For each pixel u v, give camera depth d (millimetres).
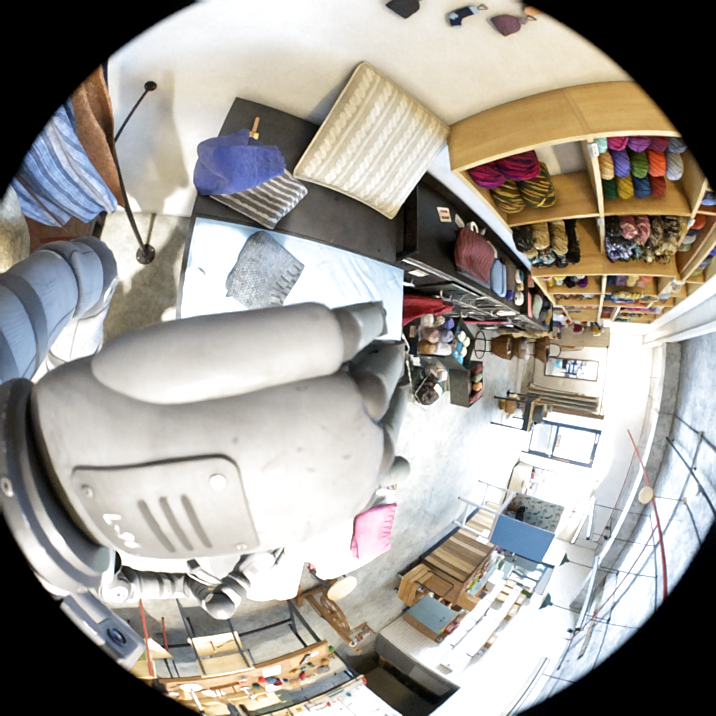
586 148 326
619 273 718
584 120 242
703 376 1001
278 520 51
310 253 631
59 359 137
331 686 1553
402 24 205
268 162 465
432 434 2833
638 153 220
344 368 144
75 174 113
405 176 626
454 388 2369
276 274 565
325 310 58
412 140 529
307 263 629
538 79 254
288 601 1541
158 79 235
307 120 567
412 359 2471
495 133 439
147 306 1073
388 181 625
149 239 1019
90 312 144
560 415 5250
